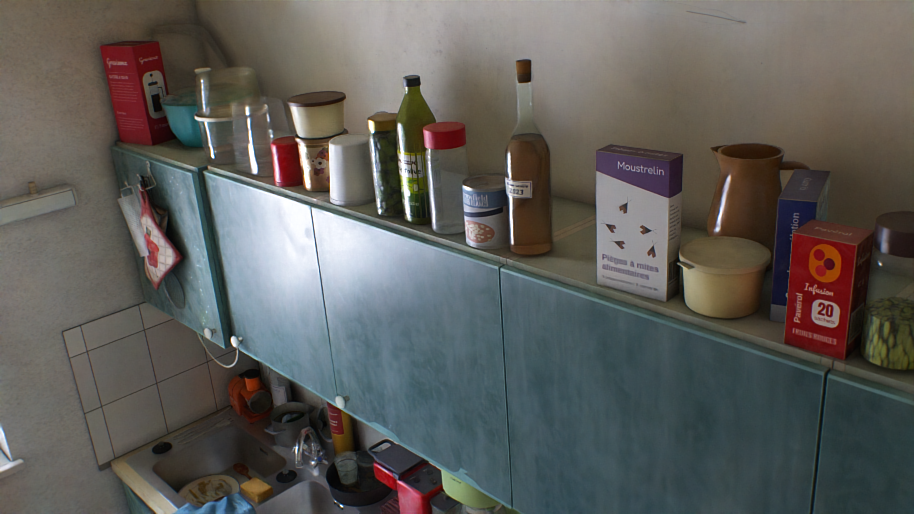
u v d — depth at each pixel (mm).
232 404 3189
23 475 2757
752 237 1380
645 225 1327
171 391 3050
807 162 1438
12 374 2661
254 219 2201
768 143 1479
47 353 2721
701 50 1517
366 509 2605
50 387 2753
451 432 1838
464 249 1647
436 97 2073
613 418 1462
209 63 2852
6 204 2494
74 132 2625
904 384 1086
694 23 1511
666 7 1541
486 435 1748
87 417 2853
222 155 2442
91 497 2938
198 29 2824
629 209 1337
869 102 1334
